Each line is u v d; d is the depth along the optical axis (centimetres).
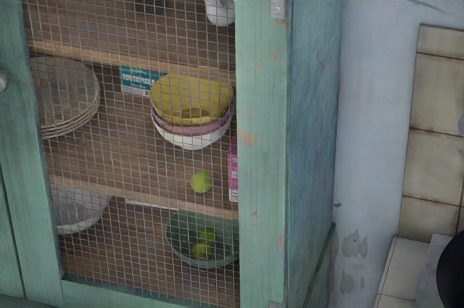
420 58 183.2
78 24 157.9
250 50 150.9
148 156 184.7
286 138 158.7
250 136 160.2
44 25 167.8
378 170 201.3
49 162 184.0
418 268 202.9
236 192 175.0
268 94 154.6
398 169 199.9
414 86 187.0
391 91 189.9
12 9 158.4
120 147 186.5
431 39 180.4
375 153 199.1
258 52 150.7
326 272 216.5
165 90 186.2
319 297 213.6
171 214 211.6
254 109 156.9
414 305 185.3
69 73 196.3
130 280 199.4
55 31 166.6
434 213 202.6
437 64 183.0
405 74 187.0
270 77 152.7
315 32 164.0
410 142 194.4
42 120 187.1
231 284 198.3
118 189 179.2
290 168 164.4
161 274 185.3
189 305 187.5
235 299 195.7
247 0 146.1
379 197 205.1
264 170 163.4
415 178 198.9
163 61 160.7
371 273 217.6
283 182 163.8
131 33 165.9
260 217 169.5
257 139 160.2
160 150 185.8
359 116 195.1
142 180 180.4
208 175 176.7
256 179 164.9
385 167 200.4
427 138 192.8
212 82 186.8
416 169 197.6
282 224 169.0
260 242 172.8
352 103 193.8
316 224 195.2
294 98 158.0
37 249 189.1
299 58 156.4
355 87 191.6
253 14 147.2
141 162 183.7
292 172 166.2
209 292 197.0
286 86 152.9
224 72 158.6
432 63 183.2
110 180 180.6
